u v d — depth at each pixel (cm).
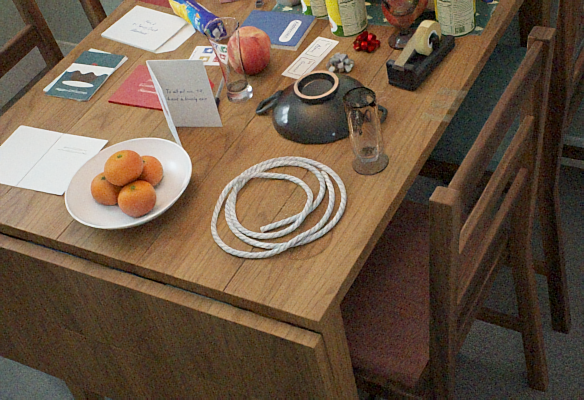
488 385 215.2
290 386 150.5
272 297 144.0
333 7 186.2
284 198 159.5
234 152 170.6
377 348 168.2
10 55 208.8
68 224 164.6
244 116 177.7
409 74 171.1
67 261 162.0
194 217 160.1
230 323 146.5
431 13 190.9
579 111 248.6
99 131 182.4
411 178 159.7
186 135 176.7
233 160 169.0
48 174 175.2
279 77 184.7
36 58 339.9
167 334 159.4
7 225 167.4
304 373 145.5
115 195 162.3
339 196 157.4
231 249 151.7
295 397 152.1
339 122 167.1
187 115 176.7
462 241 143.3
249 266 149.5
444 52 178.2
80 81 195.1
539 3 218.0
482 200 148.7
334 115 167.4
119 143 171.1
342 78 173.6
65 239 161.9
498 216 162.3
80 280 161.6
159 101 185.1
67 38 334.7
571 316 224.8
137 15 209.8
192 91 172.4
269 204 159.1
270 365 149.1
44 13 331.6
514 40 243.5
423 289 176.0
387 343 168.6
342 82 172.1
